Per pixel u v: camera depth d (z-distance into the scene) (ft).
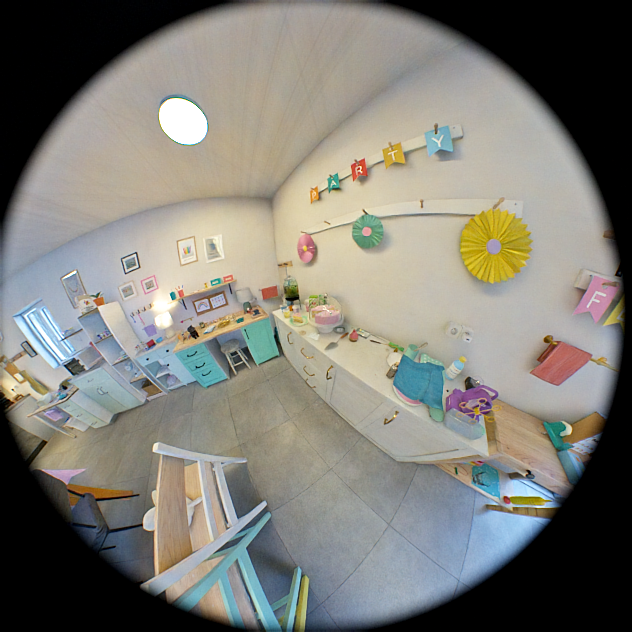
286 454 1.614
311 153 1.400
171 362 2.472
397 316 1.836
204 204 2.290
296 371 4.538
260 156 1.317
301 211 2.875
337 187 1.540
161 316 2.155
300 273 4.164
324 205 2.170
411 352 1.379
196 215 2.306
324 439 1.993
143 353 1.515
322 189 1.892
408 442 0.745
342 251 2.415
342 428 2.225
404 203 0.902
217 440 1.562
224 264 3.979
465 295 0.672
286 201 3.205
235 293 4.738
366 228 1.607
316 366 2.609
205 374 3.134
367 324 2.525
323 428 2.314
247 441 1.810
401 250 1.371
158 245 1.695
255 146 0.936
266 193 3.397
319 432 2.208
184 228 2.211
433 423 0.475
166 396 2.106
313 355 2.539
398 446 0.905
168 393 2.280
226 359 4.875
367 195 1.313
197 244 2.869
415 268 1.284
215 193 2.209
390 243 1.480
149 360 1.725
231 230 3.582
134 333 1.502
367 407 1.502
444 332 1.059
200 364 2.954
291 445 1.865
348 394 1.893
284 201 3.294
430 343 1.310
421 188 0.580
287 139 0.907
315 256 3.215
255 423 2.405
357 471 1.019
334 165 1.314
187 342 2.651
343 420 2.457
